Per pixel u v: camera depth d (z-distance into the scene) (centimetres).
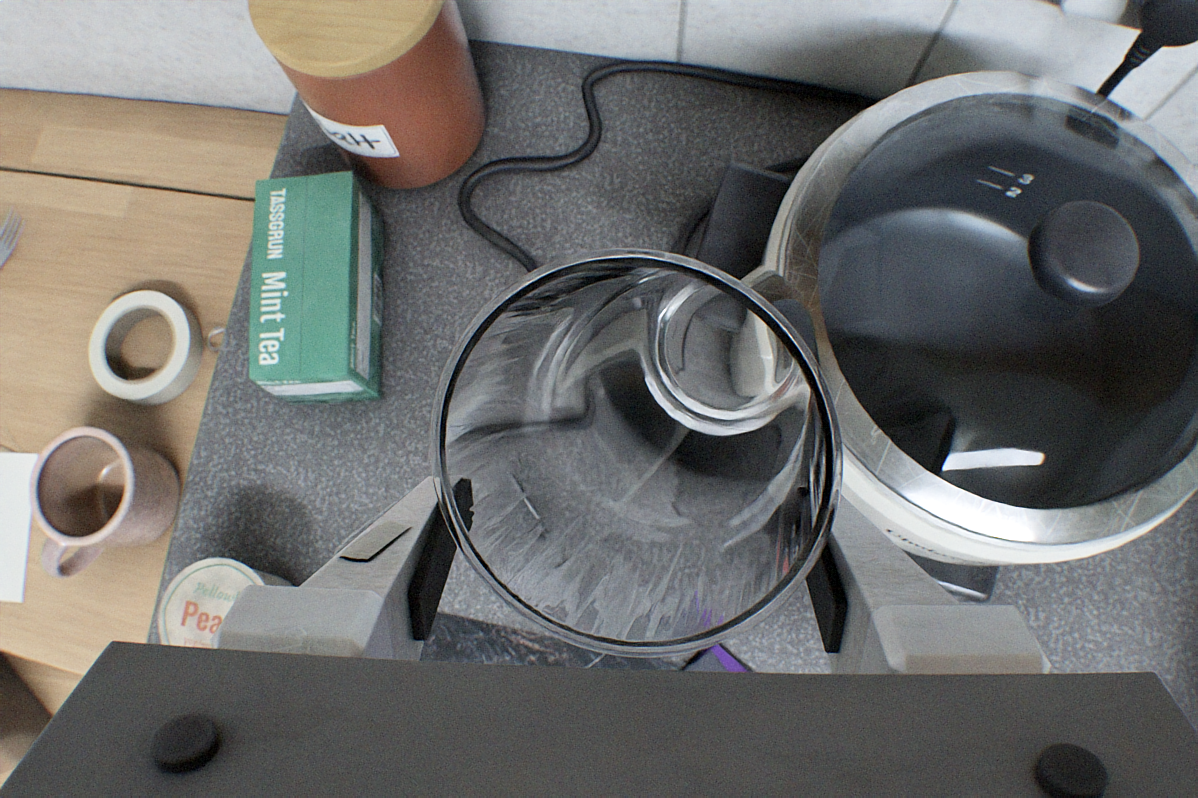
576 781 7.2
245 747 7.5
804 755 7.4
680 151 55.0
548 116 56.1
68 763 7.2
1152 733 7.4
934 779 7.1
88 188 75.6
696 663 48.8
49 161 76.5
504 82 56.7
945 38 47.3
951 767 7.2
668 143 55.2
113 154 76.0
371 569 11.5
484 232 54.0
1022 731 7.5
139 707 7.9
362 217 50.5
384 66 42.1
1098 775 6.8
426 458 52.5
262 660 8.5
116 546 64.8
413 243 55.1
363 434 53.1
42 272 74.4
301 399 51.9
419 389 53.3
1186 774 6.9
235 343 54.7
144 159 75.7
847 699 8.0
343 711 7.9
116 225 74.7
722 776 7.2
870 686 8.1
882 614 9.9
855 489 34.9
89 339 72.9
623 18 52.2
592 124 55.1
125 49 68.3
